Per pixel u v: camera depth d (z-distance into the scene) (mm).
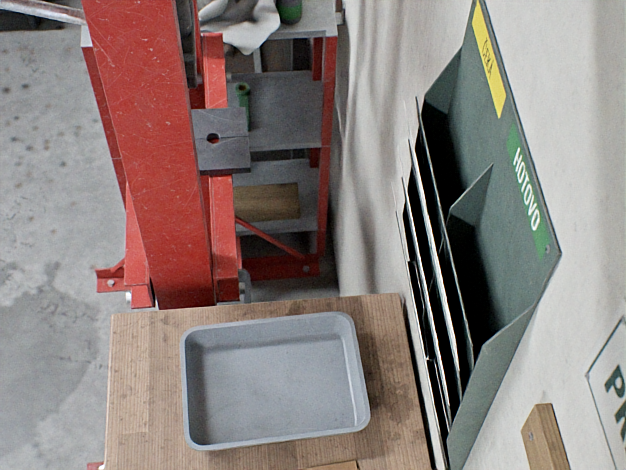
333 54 1931
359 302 1431
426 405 1337
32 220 2635
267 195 2466
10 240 2593
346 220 2226
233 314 1411
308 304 1426
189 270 1466
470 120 953
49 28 3094
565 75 685
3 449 2240
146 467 1267
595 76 629
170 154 1219
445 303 900
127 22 1022
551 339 757
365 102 1753
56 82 2953
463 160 994
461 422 994
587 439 694
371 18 1609
